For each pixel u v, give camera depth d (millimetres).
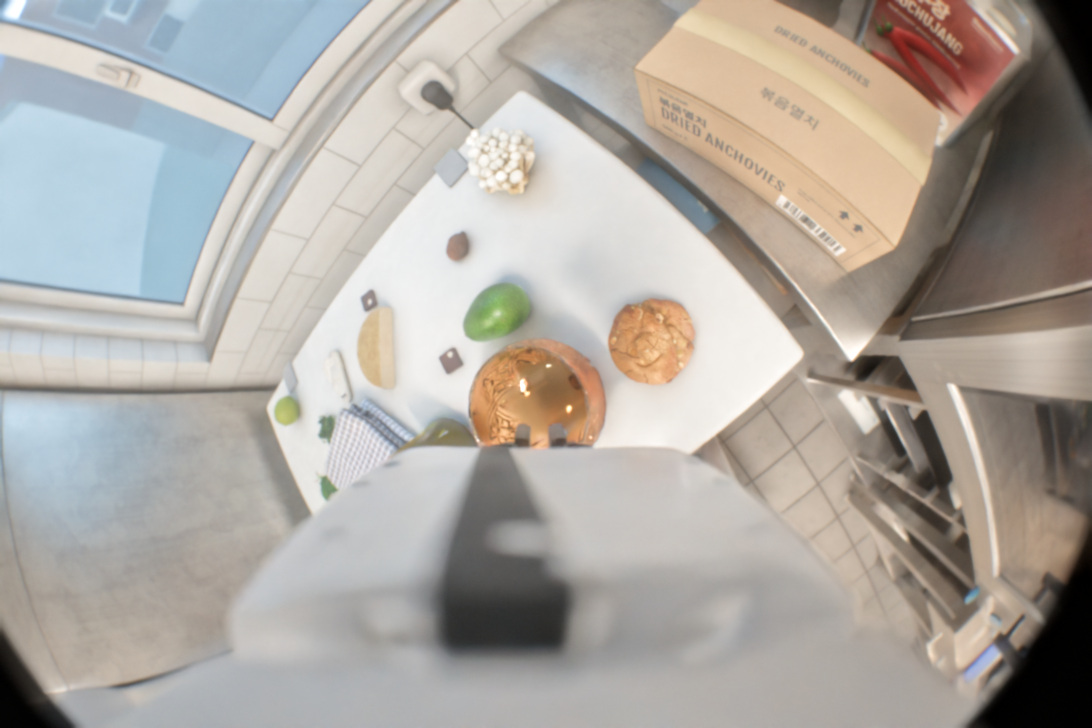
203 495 526
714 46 279
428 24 437
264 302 695
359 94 480
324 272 764
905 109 176
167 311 593
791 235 343
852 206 222
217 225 567
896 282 273
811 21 220
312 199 590
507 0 464
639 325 392
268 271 642
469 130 698
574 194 465
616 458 90
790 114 246
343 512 53
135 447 435
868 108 202
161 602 266
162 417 544
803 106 239
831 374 809
